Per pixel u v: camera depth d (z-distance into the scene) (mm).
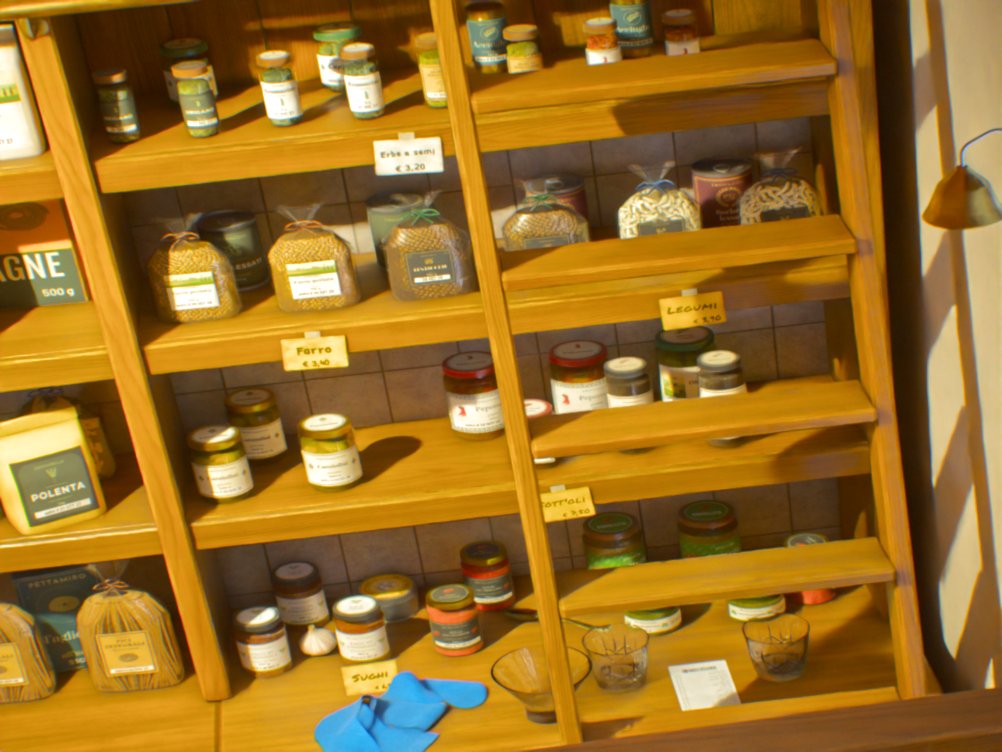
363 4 3048
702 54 2708
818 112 2913
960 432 3030
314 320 3041
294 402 3366
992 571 2999
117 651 3316
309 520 3180
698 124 2908
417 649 3400
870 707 1299
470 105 2652
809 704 3001
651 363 3382
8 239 3111
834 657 3280
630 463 3213
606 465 3214
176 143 2906
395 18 3063
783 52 2687
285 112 2906
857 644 3306
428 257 3029
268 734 3233
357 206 3205
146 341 3028
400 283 3054
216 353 3026
